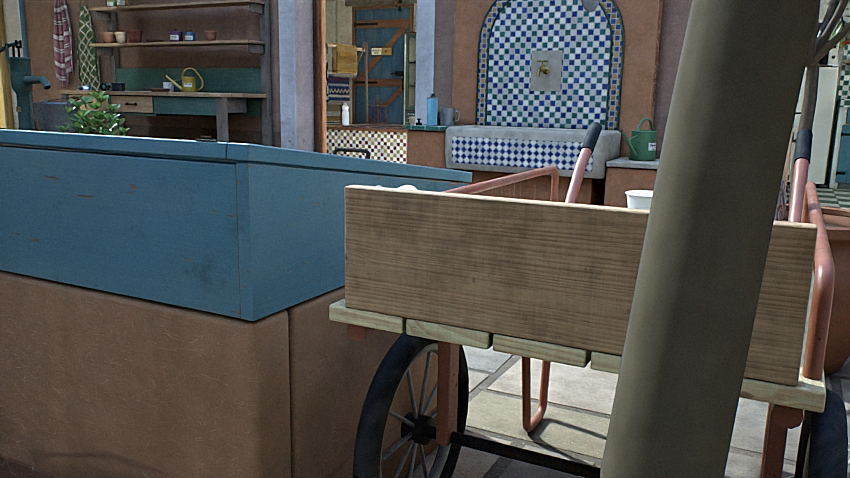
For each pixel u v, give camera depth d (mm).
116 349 1158
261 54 5590
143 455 1171
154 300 1097
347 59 8714
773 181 224
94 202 1123
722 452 237
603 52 4318
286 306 1076
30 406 1295
